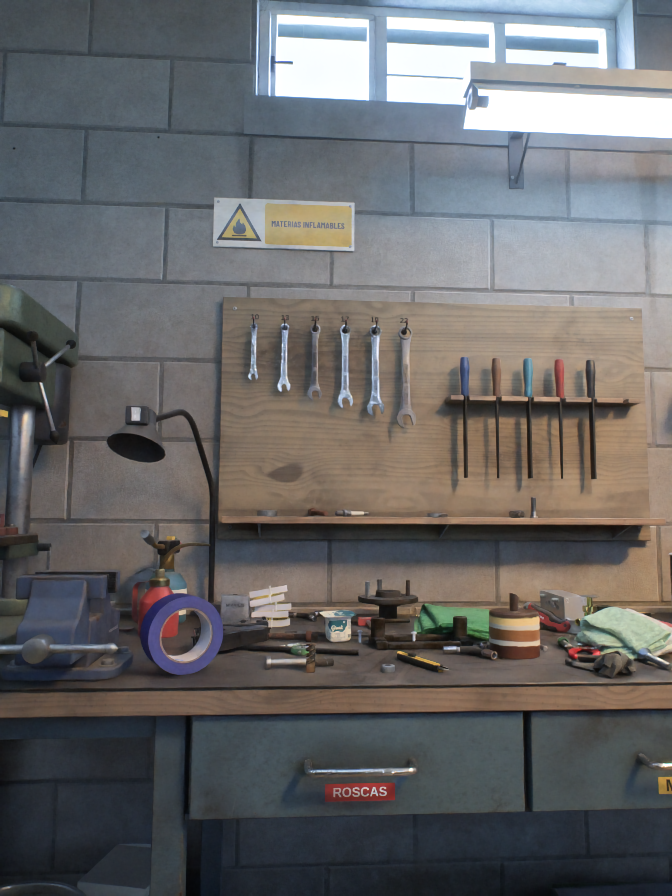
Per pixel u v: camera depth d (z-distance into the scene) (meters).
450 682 1.004
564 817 1.672
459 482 1.714
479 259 1.800
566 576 1.731
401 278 1.780
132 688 0.964
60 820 1.592
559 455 1.739
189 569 1.669
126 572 1.658
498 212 1.817
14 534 1.295
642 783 1.012
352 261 1.776
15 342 1.311
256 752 0.979
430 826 1.649
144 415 1.269
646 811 1.687
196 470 1.694
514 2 1.946
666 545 1.758
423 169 1.814
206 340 1.728
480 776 0.997
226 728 0.979
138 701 0.965
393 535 1.689
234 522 1.559
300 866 1.622
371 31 1.945
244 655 1.185
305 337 1.723
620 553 1.747
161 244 1.745
